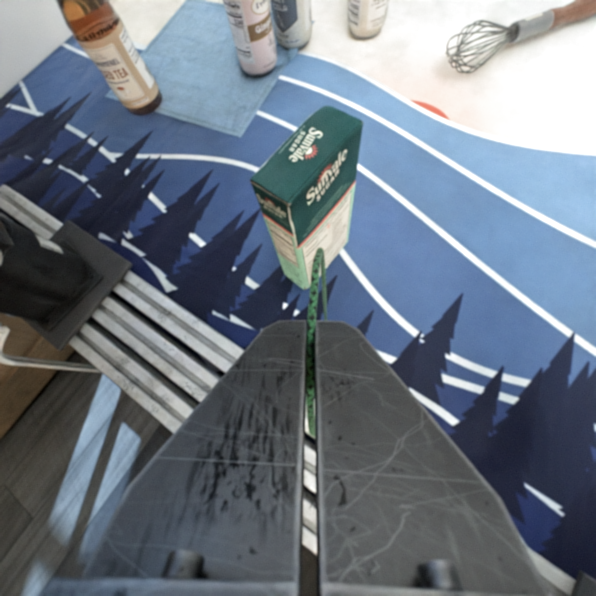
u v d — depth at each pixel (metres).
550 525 0.264
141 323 0.335
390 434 0.063
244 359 0.085
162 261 0.394
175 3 0.581
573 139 0.389
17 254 0.277
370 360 0.084
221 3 0.564
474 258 0.351
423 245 0.363
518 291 0.333
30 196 0.457
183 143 0.459
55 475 1.002
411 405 0.070
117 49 0.398
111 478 0.981
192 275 0.383
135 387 0.313
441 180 0.390
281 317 0.352
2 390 0.953
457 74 0.446
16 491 0.998
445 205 0.377
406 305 0.341
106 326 0.339
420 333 0.329
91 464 1.001
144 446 1.004
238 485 0.055
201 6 0.567
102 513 0.950
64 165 0.470
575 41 0.442
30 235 0.294
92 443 1.023
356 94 0.454
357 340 0.092
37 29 0.539
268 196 0.203
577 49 0.437
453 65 0.452
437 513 0.050
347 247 0.373
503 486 0.277
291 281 0.366
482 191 0.378
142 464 0.984
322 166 0.201
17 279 0.287
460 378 0.310
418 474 0.056
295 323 0.101
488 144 0.400
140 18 0.577
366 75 0.465
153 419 1.028
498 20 0.473
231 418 0.068
